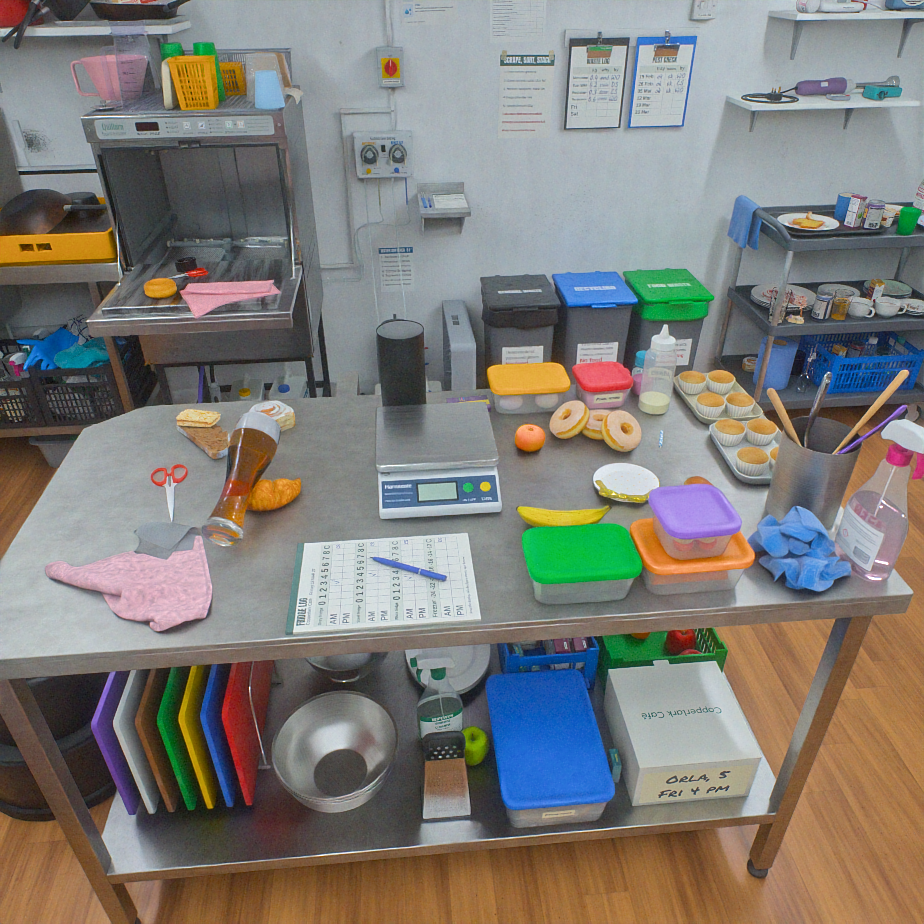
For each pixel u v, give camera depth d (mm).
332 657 1902
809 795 1889
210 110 2310
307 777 1636
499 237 3253
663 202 3233
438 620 1159
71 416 2910
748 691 2159
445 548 1300
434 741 1544
